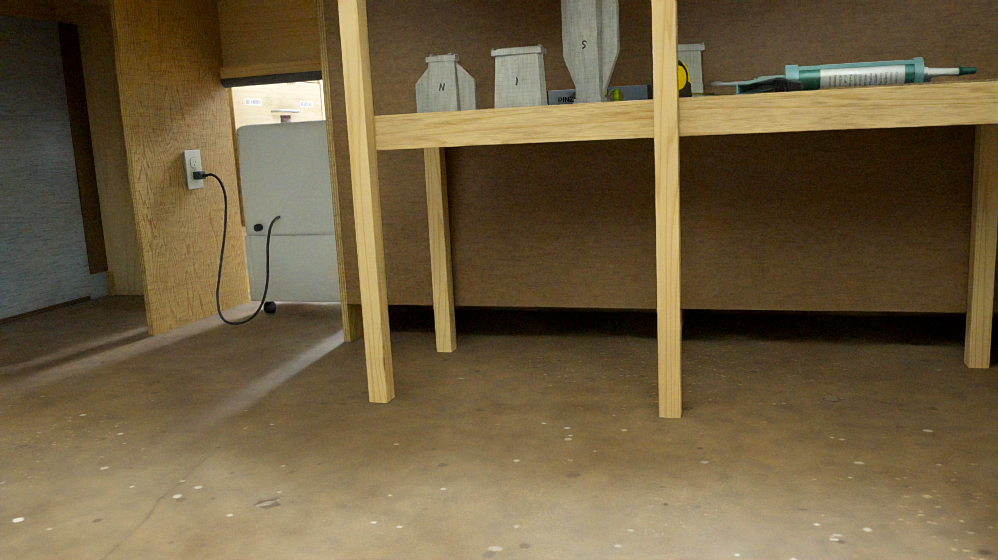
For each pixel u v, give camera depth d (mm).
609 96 1762
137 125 2166
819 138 1656
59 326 2420
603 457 1252
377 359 1552
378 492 1166
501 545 997
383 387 1559
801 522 1014
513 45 1802
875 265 1668
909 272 1652
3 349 2157
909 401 1424
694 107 1341
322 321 2315
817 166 1667
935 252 1631
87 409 1609
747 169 1707
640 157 1767
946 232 1618
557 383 1635
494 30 1808
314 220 2322
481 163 1873
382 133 1508
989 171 1521
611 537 1003
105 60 2760
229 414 1540
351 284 2026
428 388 1644
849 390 1500
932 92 1235
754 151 1697
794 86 1373
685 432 1337
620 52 1739
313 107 3162
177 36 2318
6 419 1568
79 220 2802
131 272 2888
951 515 1008
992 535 954
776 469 1175
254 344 2082
